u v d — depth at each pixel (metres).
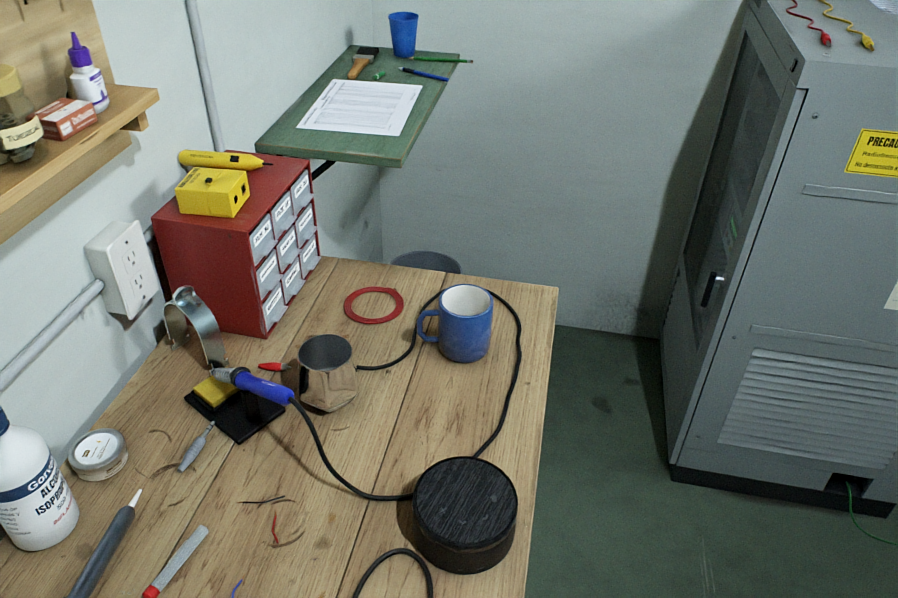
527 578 1.714
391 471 0.862
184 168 1.097
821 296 1.501
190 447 0.869
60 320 0.842
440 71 1.657
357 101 1.498
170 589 0.735
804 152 1.322
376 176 2.242
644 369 2.320
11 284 0.774
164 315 0.984
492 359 1.029
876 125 1.265
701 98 1.914
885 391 1.626
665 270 2.270
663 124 1.979
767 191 1.383
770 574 1.735
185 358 1.019
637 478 1.963
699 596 1.686
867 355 1.568
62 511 0.762
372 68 1.665
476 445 0.898
